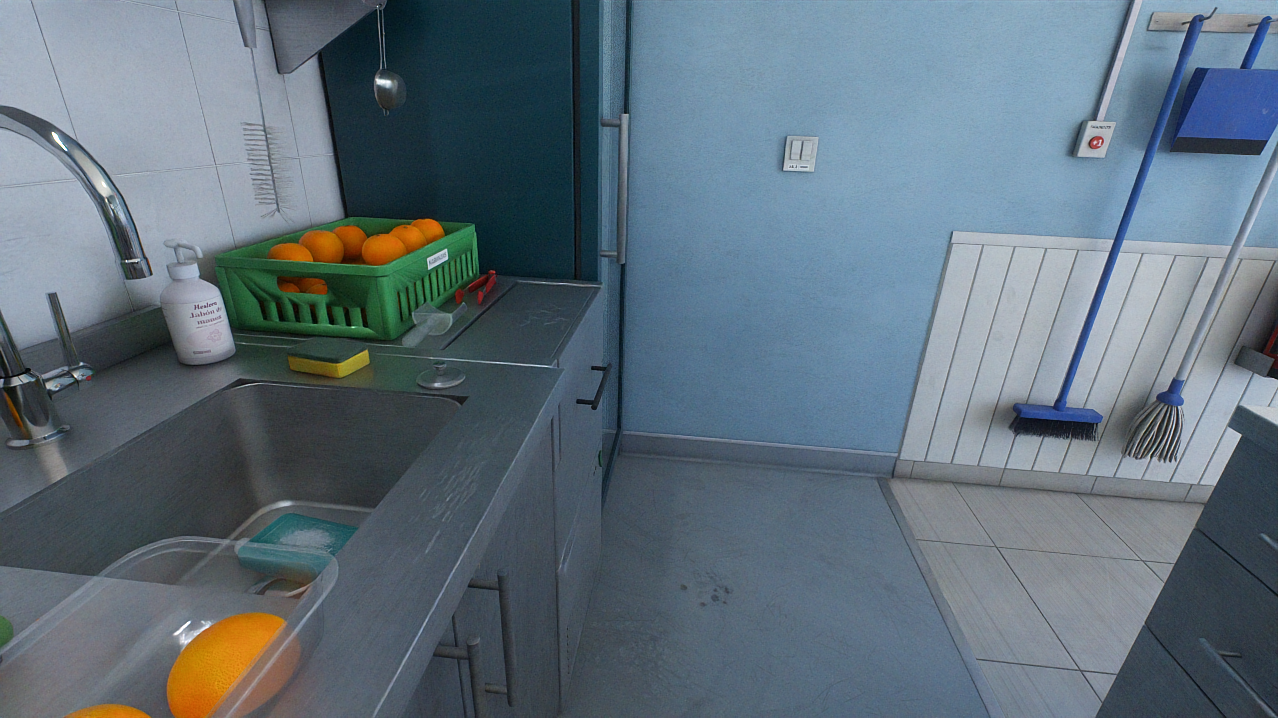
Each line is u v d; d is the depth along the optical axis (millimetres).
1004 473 2155
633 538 1837
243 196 1077
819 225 1876
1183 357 1866
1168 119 1662
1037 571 1766
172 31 911
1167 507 2094
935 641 1512
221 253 947
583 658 1427
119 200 531
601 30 1198
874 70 1688
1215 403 1970
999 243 1835
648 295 2028
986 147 1738
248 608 446
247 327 975
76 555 603
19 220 723
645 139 1827
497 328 1045
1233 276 1807
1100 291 1800
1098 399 2006
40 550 569
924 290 1924
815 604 1613
